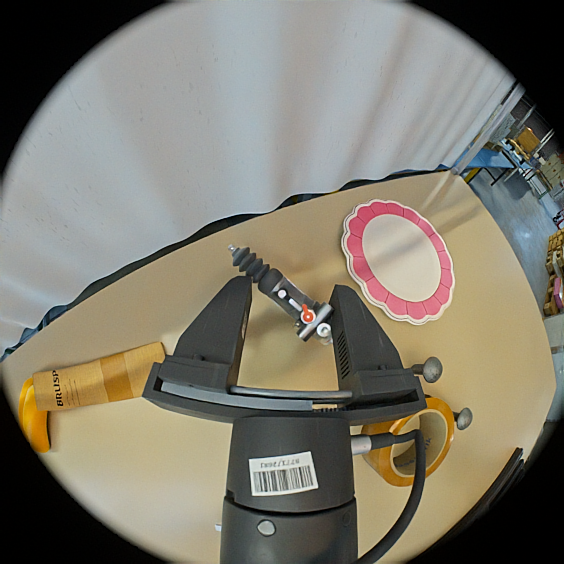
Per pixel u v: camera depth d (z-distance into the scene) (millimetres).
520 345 231
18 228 73
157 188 157
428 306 229
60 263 145
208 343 98
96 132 77
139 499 112
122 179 127
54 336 171
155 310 210
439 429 148
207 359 91
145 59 55
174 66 72
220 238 251
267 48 81
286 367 203
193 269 233
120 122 83
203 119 127
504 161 1362
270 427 60
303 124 174
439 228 301
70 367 158
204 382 76
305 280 240
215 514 125
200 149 153
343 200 294
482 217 345
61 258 141
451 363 215
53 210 98
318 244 260
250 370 199
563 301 1057
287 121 156
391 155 270
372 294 227
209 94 108
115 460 130
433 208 319
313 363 207
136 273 224
